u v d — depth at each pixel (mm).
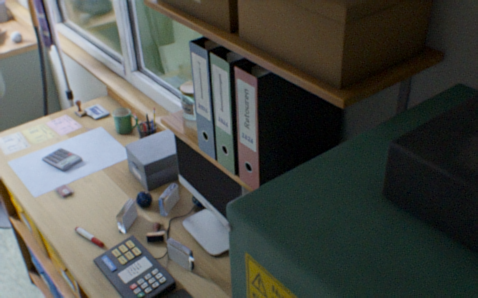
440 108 1076
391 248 782
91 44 3019
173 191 2074
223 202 1801
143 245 1946
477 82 1163
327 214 842
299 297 795
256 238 831
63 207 2125
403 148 801
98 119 2631
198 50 1375
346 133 1542
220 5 1279
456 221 771
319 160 953
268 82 1255
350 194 878
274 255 807
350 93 1053
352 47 1031
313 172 927
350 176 915
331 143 1515
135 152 2182
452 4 1141
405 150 799
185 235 1978
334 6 988
